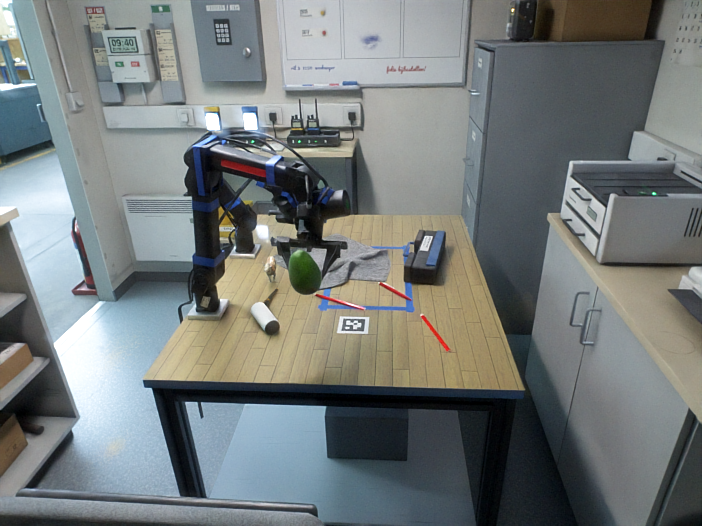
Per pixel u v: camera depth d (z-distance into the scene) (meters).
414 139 2.530
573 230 1.464
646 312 1.132
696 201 1.251
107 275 2.750
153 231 2.789
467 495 1.354
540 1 2.126
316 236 1.102
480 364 1.122
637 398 1.100
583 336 1.338
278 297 1.417
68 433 1.882
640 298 1.189
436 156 2.560
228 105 2.477
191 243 2.805
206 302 1.307
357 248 1.702
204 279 1.261
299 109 2.340
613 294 1.209
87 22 2.400
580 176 1.536
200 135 2.607
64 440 1.859
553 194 2.114
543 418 1.778
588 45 1.852
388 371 1.106
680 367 0.953
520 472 1.702
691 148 1.655
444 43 2.308
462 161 2.561
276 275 1.541
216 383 1.090
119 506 0.593
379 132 2.527
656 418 1.020
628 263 1.340
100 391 2.129
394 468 1.441
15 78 6.178
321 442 1.536
